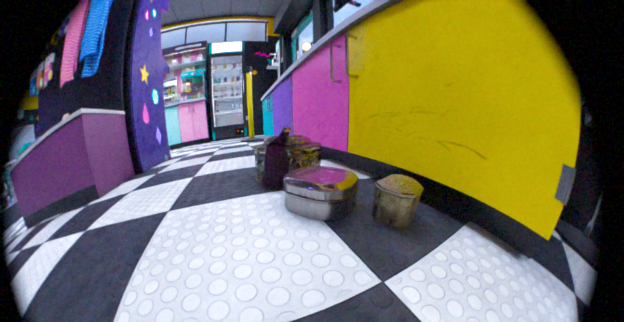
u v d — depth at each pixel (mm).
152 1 343
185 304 130
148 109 810
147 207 331
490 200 169
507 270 125
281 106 1087
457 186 226
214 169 644
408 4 157
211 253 202
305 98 720
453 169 227
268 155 379
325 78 531
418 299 133
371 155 428
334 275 173
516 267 122
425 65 207
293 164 405
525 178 106
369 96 374
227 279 166
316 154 435
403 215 235
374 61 315
